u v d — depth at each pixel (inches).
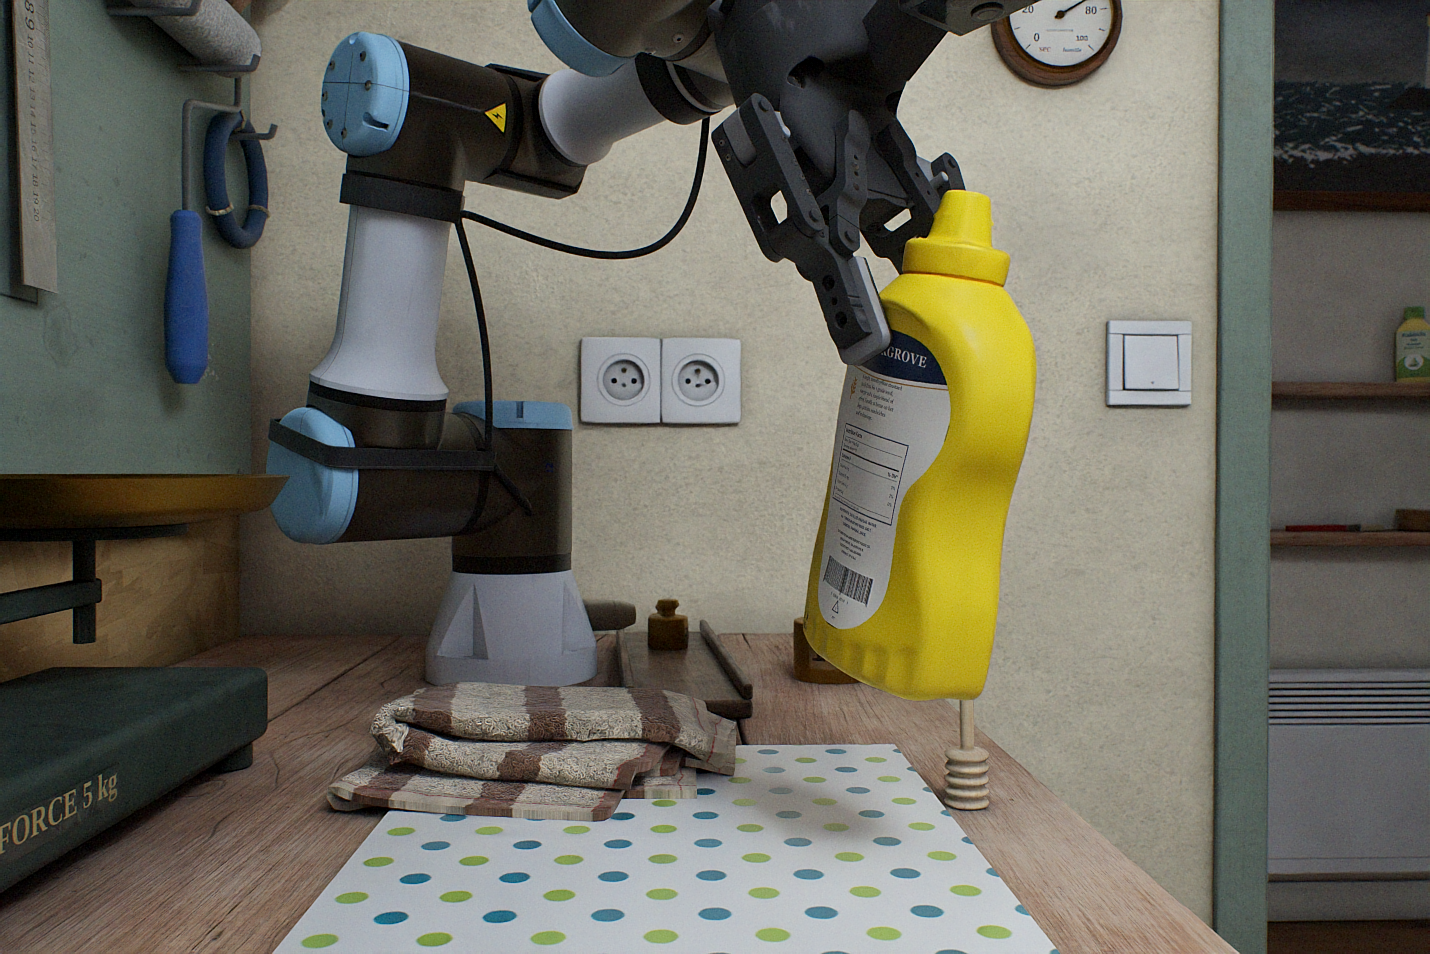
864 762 23.61
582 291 43.03
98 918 15.78
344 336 28.92
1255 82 43.39
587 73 23.56
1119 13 42.98
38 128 26.08
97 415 29.76
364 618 42.84
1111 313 43.82
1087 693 43.94
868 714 28.70
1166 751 44.09
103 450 30.08
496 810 19.85
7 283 25.72
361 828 19.71
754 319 43.29
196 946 14.88
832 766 23.29
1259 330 43.49
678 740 21.80
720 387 42.87
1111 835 44.04
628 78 27.46
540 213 42.94
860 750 24.60
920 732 26.78
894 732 26.77
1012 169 43.62
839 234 17.07
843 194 17.43
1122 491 43.91
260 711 23.77
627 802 20.76
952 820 19.76
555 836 18.86
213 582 40.24
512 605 32.03
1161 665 44.04
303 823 19.98
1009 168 43.61
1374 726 97.87
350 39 27.48
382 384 28.56
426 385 29.35
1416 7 99.65
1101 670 43.95
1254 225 43.44
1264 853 43.72
